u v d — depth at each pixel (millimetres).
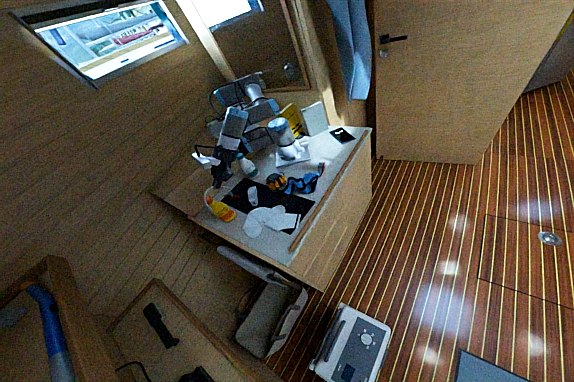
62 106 648
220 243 1223
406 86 1175
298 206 754
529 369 746
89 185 713
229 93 740
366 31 739
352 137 931
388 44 1022
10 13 521
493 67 934
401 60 1065
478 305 932
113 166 780
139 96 861
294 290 1250
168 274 944
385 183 1609
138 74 853
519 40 818
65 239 652
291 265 669
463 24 845
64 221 652
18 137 564
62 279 429
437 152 1500
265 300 1130
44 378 297
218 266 1187
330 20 812
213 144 1019
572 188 1146
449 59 977
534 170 1296
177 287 971
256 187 900
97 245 729
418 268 1127
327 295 1178
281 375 975
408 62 1060
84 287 689
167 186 874
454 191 1378
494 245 1082
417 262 1150
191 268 1044
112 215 775
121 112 802
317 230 770
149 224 905
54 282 409
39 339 352
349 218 1122
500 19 787
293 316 1021
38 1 585
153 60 911
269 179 814
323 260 953
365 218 1453
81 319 349
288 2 659
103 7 705
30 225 584
